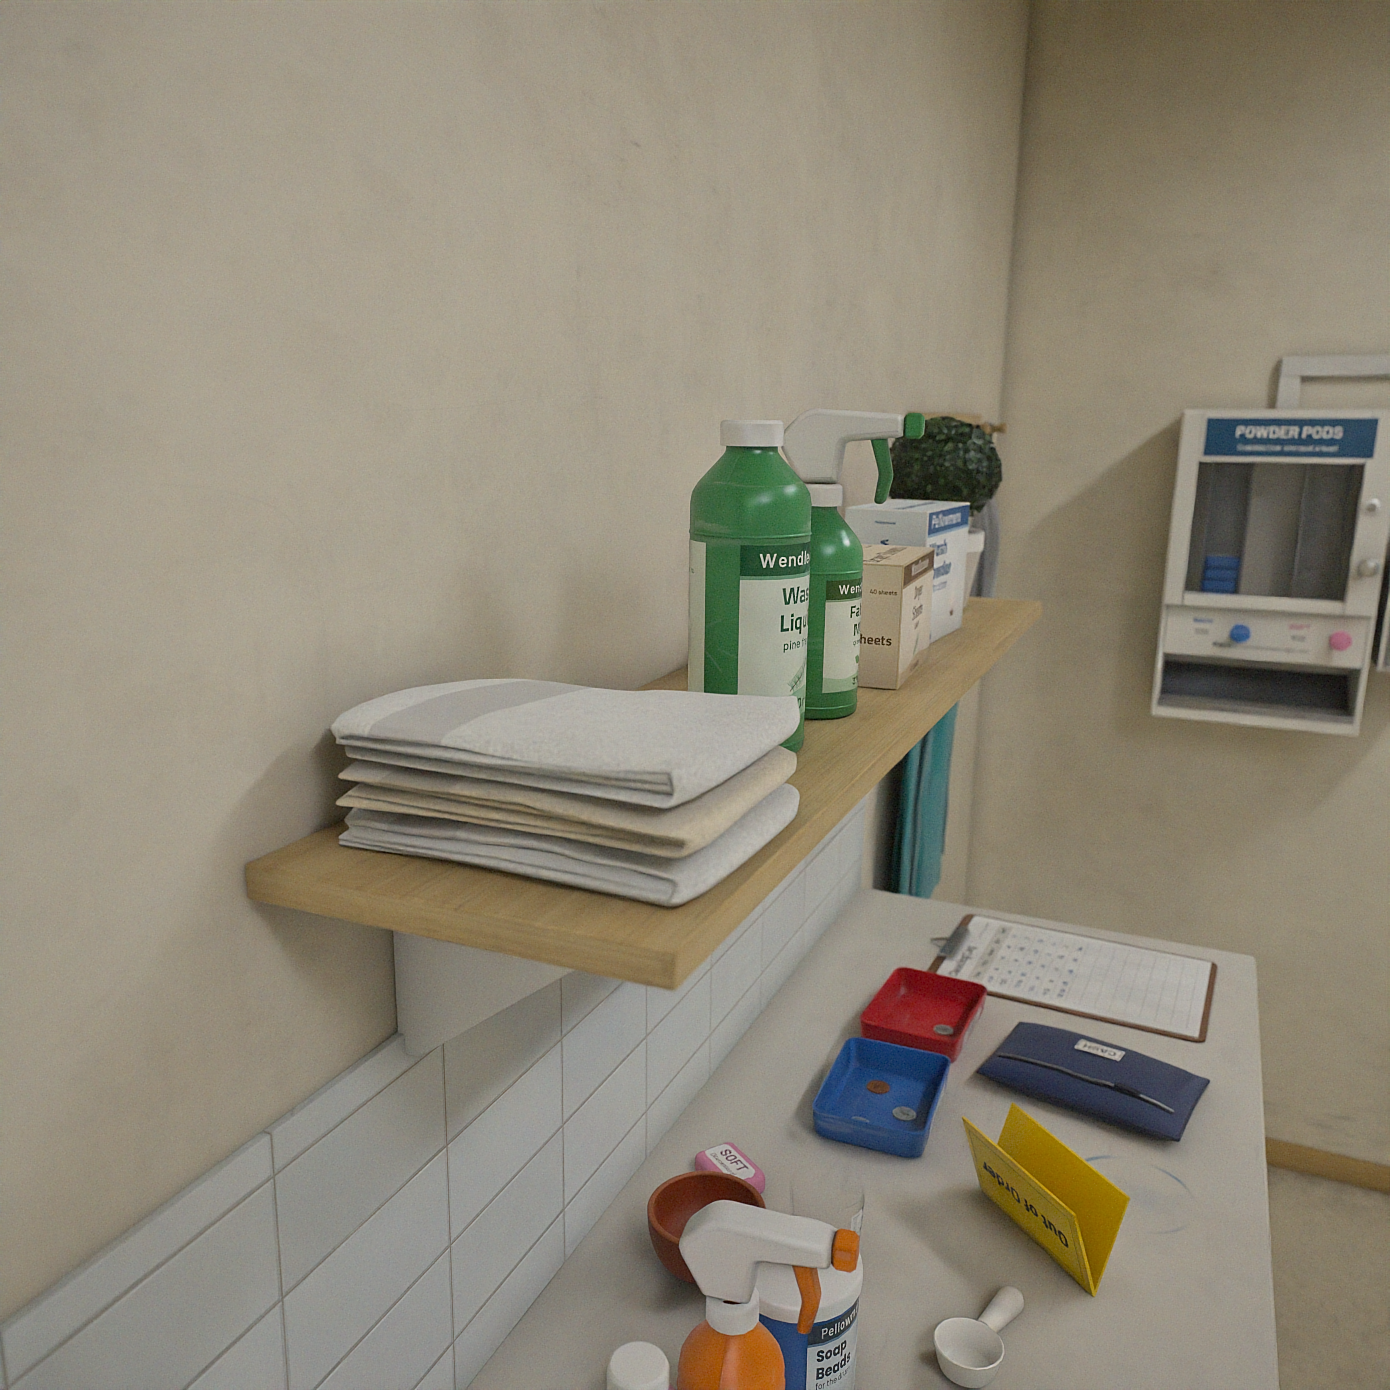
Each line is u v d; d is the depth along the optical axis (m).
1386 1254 2.252
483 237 0.727
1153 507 2.334
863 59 1.366
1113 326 2.296
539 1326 0.898
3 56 0.445
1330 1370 1.978
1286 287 2.170
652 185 0.923
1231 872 2.419
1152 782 2.443
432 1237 0.779
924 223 1.697
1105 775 2.478
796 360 1.266
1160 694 2.320
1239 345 2.218
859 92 1.365
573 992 0.926
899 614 0.971
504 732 0.578
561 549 0.852
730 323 1.092
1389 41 2.040
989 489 1.365
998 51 2.024
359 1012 0.694
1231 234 2.187
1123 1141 1.137
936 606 1.192
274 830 0.613
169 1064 0.566
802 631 0.773
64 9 0.465
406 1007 0.721
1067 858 2.547
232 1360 0.619
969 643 1.198
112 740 0.517
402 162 0.652
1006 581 2.477
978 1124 1.159
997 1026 1.345
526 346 0.783
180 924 0.563
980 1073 1.220
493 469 0.762
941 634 1.221
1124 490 2.349
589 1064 0.966
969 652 1.152
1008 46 2.094
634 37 0.874
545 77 0.772
